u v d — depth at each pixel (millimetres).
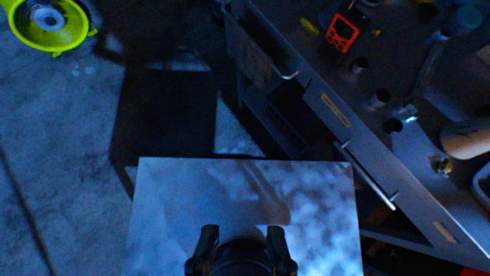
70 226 1186
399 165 443
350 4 370
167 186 585
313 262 543
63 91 1394
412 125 457
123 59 1463
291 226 564
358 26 381
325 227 565
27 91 1389
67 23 1316
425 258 944
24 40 1206
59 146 1300
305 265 541
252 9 545
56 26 1288
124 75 1432
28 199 1218
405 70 492
